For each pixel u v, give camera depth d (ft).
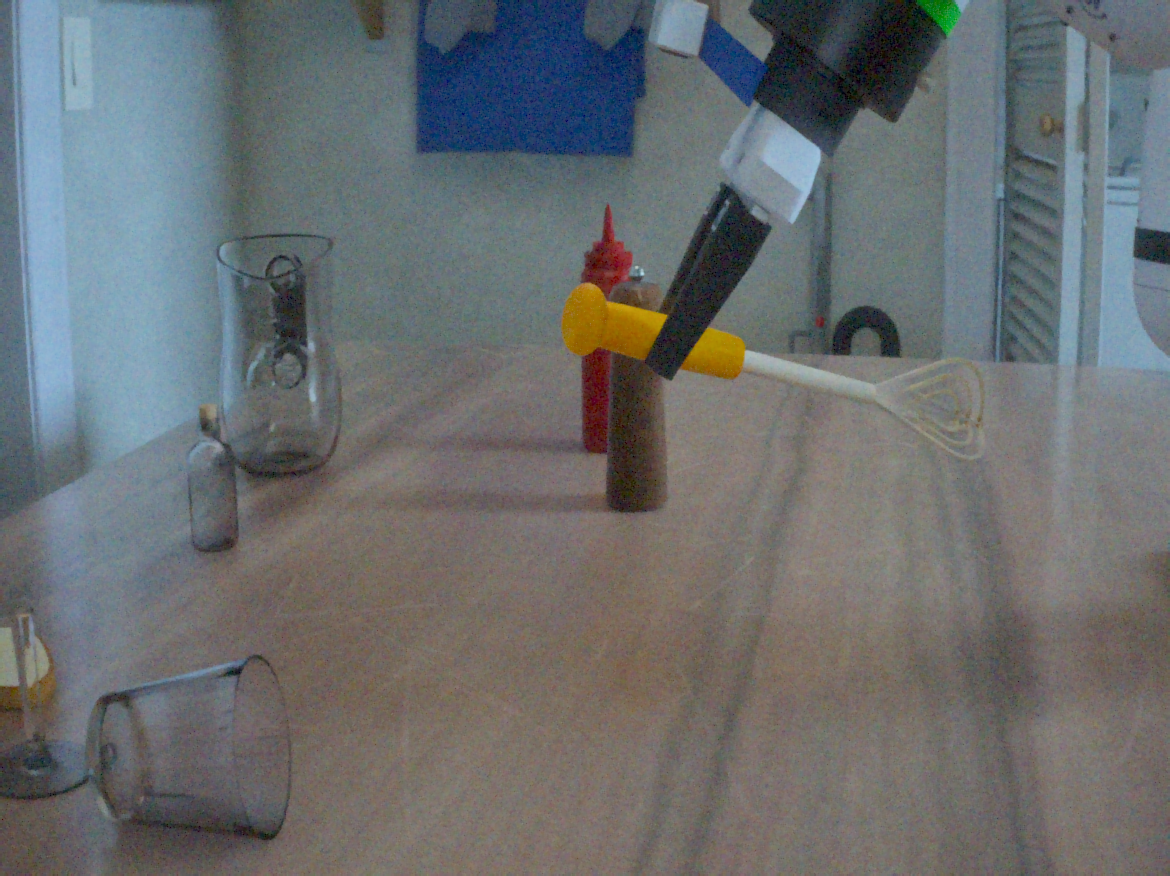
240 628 3.182
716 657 3.006
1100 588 3.329
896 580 3.431
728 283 2.515
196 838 2.277
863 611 3.240
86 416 7.065
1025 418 5.004
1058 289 6.407
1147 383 5.558
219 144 8.375
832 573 3.491
